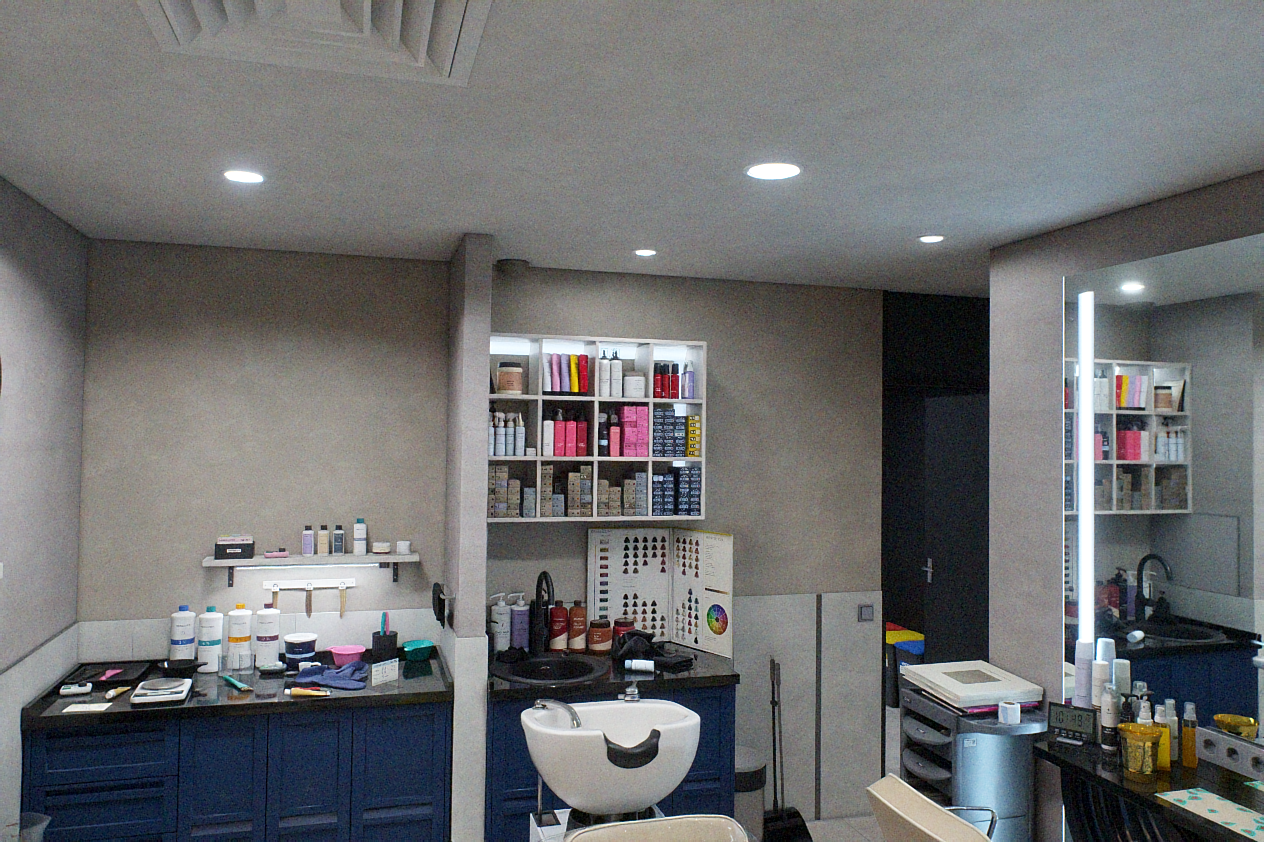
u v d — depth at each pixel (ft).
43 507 10.285
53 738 9.774
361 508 12.584
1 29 5.607
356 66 6.010
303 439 12.395
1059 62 5.879
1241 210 8.307
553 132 7.379
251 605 12.163
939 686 10.555
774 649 14.219
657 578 13.577
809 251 11.955
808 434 14.507
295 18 5.387
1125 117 6.858
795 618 14.332
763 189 8.992
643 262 12.875
